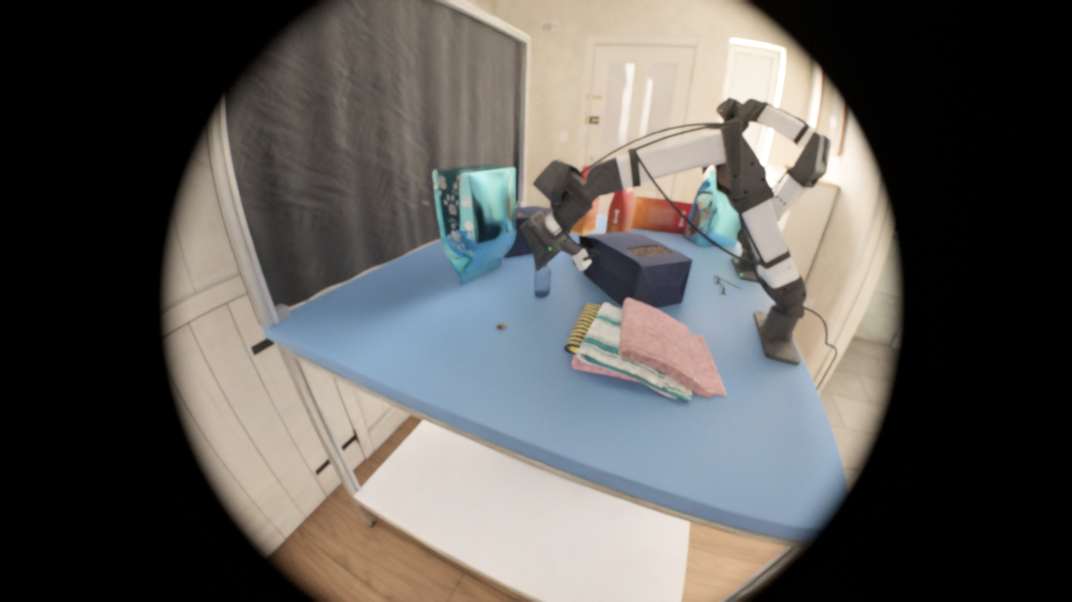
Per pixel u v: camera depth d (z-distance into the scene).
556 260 1.026
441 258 1.007
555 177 0.605
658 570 0.790
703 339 0.642
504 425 0.453
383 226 0.918
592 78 2.724
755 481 0.374
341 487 1.183
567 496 0.991
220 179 0.482
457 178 0.707
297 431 0.972
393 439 1.409
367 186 0.840
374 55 0.738
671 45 2.371
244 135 0.531
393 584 0.900
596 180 0.579
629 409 0.486
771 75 2.285
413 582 0.914
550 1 2.548
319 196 0.720
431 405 0.484
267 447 0.875
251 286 0.584
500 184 0.779
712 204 1.120
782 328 0.629
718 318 0.737
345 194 0.778
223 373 0.728
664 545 0.851
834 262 1.560
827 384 1.778
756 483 0.372
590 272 0.906
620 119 2.809
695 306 0.785
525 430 0.447
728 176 0.523
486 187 0.738
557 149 3.128
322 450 1.081
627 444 0.430
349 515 1.088
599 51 2.604
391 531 1.055
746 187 0.518
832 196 1.617
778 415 0.472
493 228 0.788
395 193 0.926
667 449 0.423
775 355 0.596
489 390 0.513
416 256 1.016
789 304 0.593
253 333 0.792
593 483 0.432
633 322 0.576
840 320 1.435
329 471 1.125
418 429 1.199
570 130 3.001
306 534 0.999
